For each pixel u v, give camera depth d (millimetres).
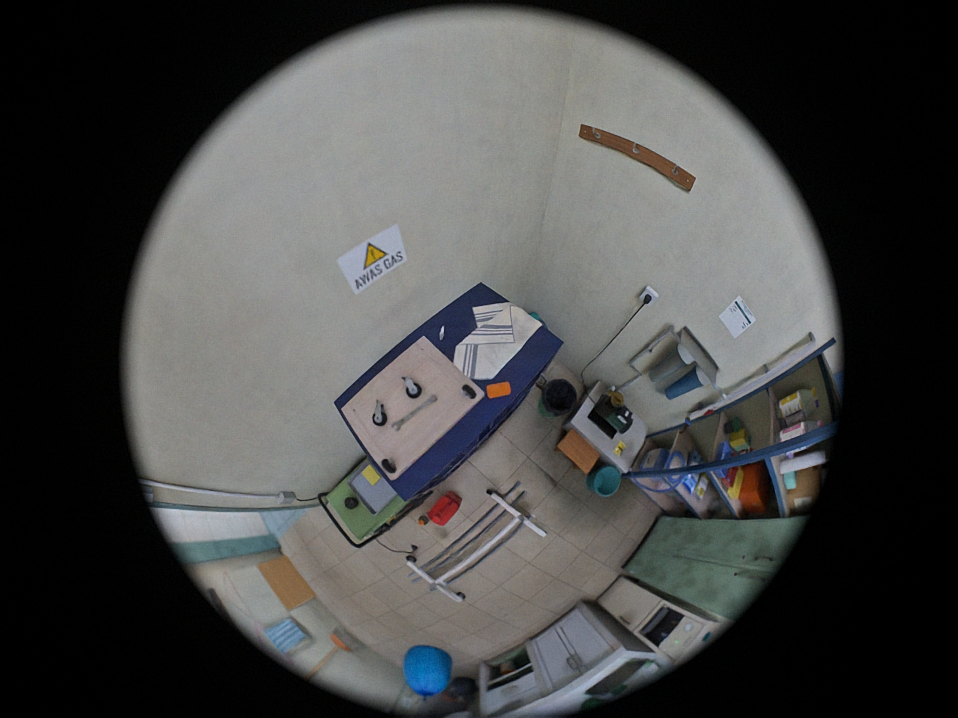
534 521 1183
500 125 339
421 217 479
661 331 816
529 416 1521
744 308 338
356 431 598
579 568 961
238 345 256
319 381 569
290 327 380
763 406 336
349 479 902
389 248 482
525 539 1121
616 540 1040
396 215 420
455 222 579
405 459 571
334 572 827
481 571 999
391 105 155
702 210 295
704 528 490
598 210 670
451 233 604
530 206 765
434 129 269
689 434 937
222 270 143
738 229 201
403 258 543
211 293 139
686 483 761
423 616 734
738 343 428
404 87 123
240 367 281
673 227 454
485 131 341
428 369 699
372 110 144
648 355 972
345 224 337
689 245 443
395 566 971
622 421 1155
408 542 1084
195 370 144
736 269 300
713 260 382
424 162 342
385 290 576
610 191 556
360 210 338
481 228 682
